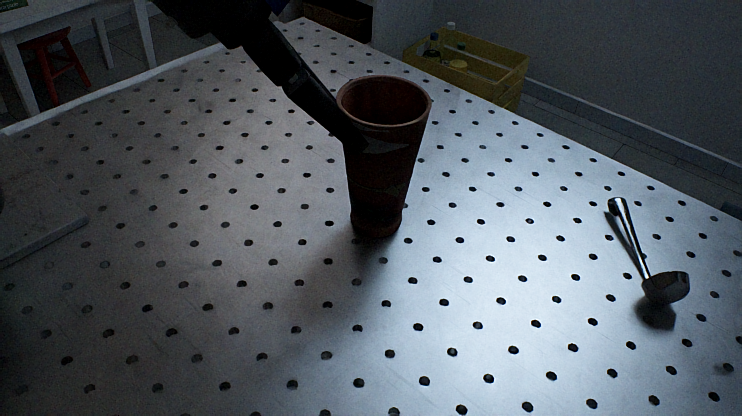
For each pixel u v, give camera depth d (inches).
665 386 24.87
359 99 28.28
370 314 27.20
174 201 32.48
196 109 39.53
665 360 25.88
